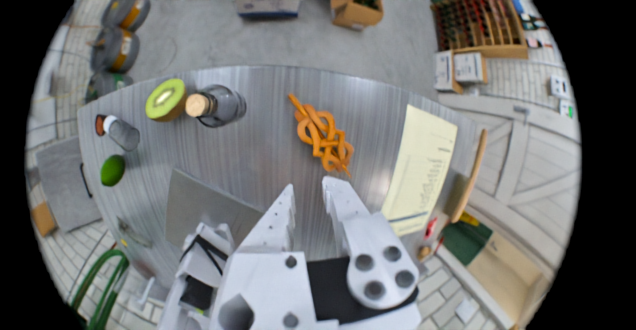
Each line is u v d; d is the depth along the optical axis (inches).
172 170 6.98
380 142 9.07
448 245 66.61
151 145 6.55
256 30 32.37
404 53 40.56
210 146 7.39
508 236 15.30
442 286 12.56
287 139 8.04
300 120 7.36
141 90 5.40
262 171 8.33
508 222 16.47
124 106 5.27
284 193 3.93
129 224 7.53
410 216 12.12
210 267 5.19
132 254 8.45
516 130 15.68
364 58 39.64
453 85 37.61
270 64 36.43
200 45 30.41
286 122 7.76
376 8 24.42
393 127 8.92
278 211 3.22
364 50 38.78
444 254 17.59
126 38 16.21
